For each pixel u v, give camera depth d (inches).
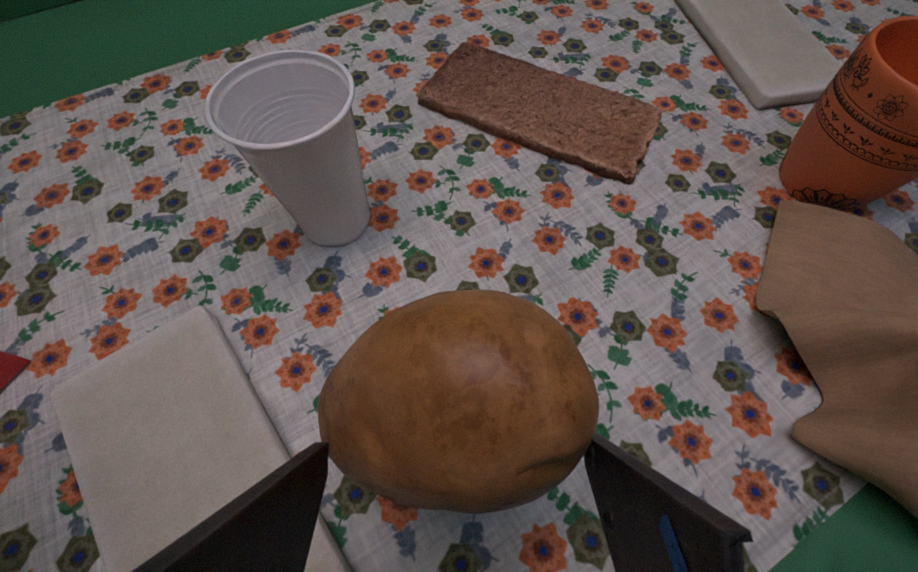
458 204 11.73
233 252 10.98
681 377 9.44
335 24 15.71
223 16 16.02
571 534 8.01
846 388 8.80
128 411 8.52
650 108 13.03
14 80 14.25
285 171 8.17
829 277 10.22
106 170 12.30
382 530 8.04
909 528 8.11
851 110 9.48
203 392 8.70
